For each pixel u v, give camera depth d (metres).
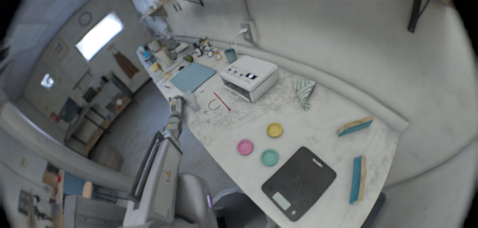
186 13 1.005
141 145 2.052
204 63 1.010
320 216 0.336
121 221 0.268
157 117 2.303
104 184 0.236
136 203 0.249
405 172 0.389
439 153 0.165
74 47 1.454
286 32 0.548
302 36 0.502
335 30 0.366
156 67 1.294
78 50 1.569
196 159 1.620
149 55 1.383
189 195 0.373
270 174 0.462
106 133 2.763
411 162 0.337
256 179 0.467
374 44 0.279
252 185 0.459
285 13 0.467
